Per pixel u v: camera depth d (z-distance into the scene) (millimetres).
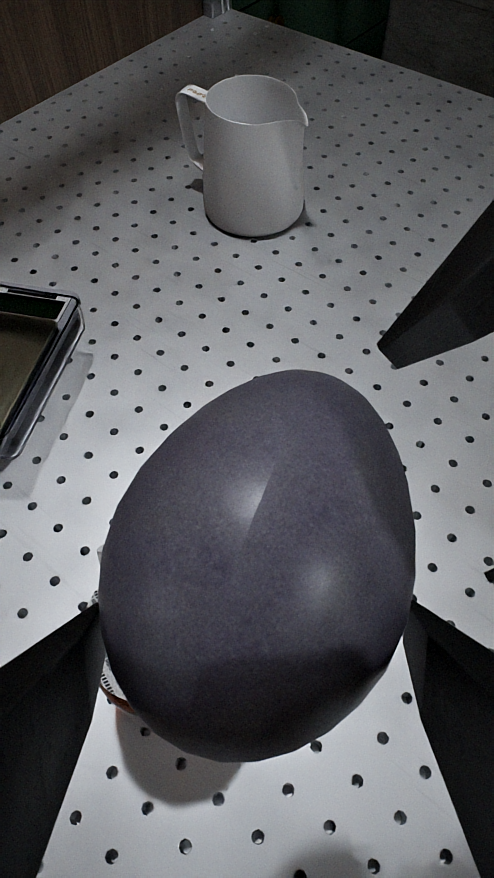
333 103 685
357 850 293
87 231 560
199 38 777
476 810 90
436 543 383
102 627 104
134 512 101
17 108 672
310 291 513
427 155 625
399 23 1755
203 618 89
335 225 562
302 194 550
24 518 395
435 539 385
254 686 88
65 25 666
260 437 101
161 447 112
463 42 1678
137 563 96
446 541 384
